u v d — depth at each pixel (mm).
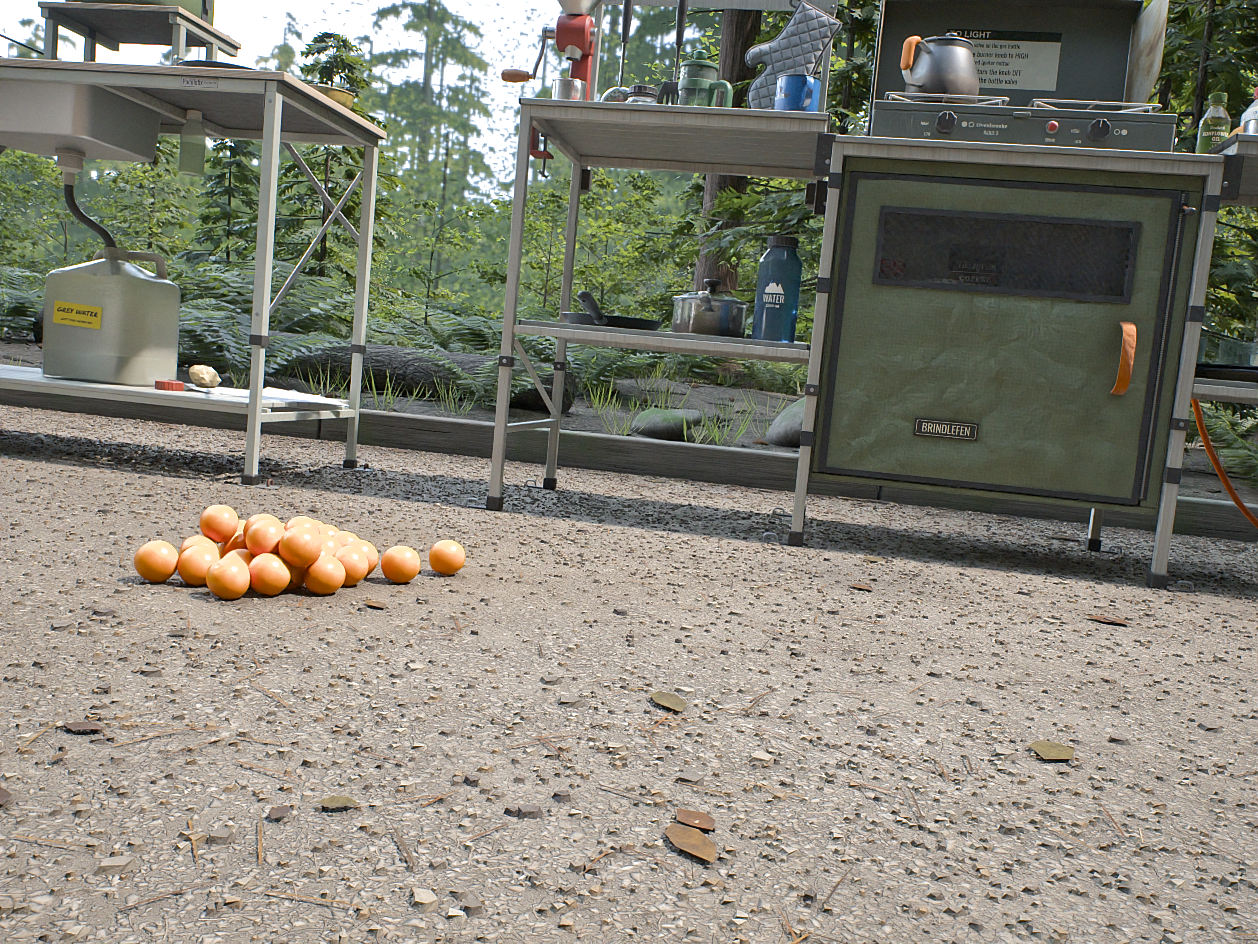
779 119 2052
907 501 3132
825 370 2085
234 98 2349
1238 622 1728
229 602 1248
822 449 2094
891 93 2105
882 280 2049
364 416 3409
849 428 2081
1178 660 1410
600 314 2300
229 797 722
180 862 628
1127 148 2012
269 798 721
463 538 1832
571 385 5104
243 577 1254
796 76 2071
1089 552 2419
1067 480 2019
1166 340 1971
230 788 731
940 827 784
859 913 643
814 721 1006
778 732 964
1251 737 1088
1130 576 2122
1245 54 4876
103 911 568
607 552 1832
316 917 582
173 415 3525
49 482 2031
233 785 734
